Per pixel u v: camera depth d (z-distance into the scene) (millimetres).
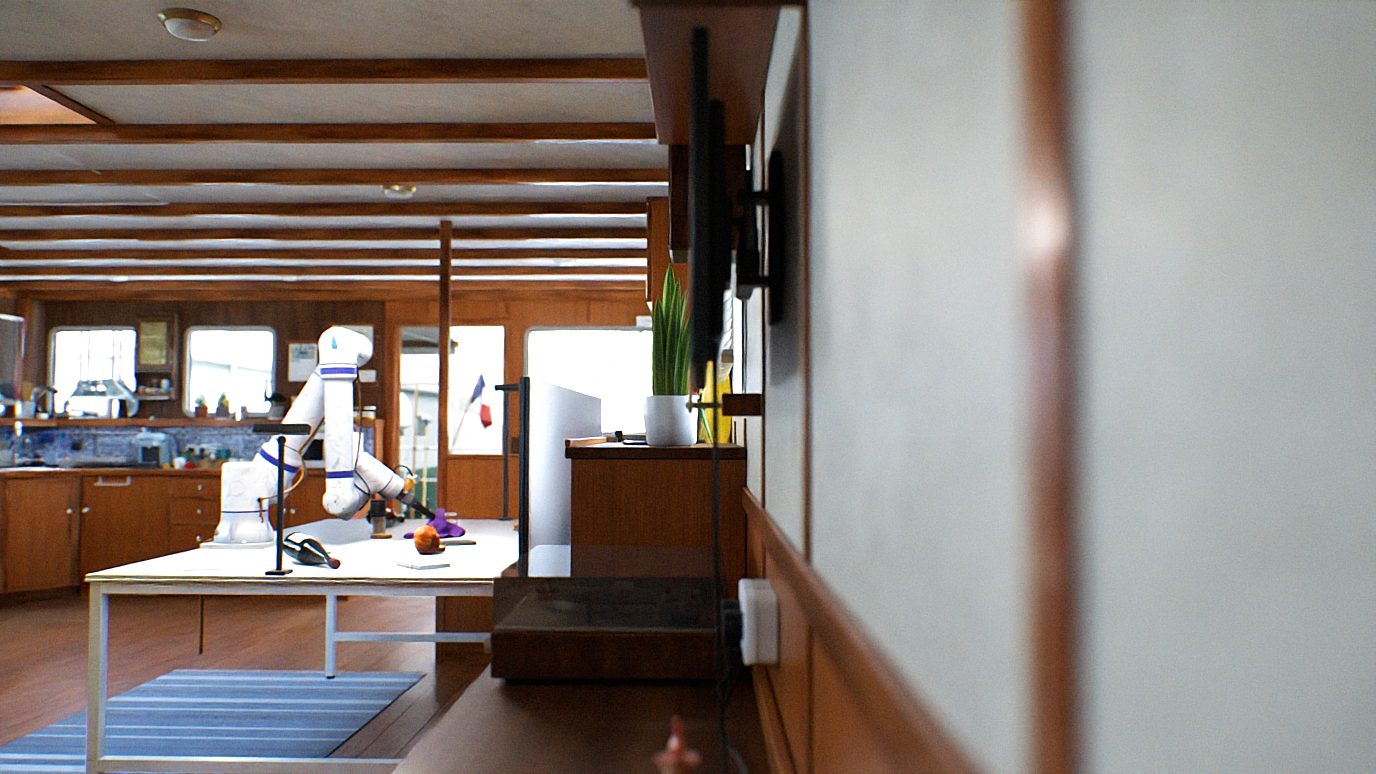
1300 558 160
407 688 4598
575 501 2084
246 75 2960
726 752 1048
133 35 2783
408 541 3863
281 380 7726
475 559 3325
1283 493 165
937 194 408
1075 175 258
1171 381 205
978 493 347
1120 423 230
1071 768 250
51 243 5885
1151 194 214
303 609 6645
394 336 7724
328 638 4769
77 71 2965
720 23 1262
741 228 1231
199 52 2910
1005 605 316
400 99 3327
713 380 1098
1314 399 157
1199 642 193
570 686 1479
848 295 654
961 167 371
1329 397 153
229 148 3904
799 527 976
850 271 646
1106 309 238
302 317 7746
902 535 478
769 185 1201
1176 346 203
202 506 7064
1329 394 153
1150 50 214
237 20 2683
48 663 5072
